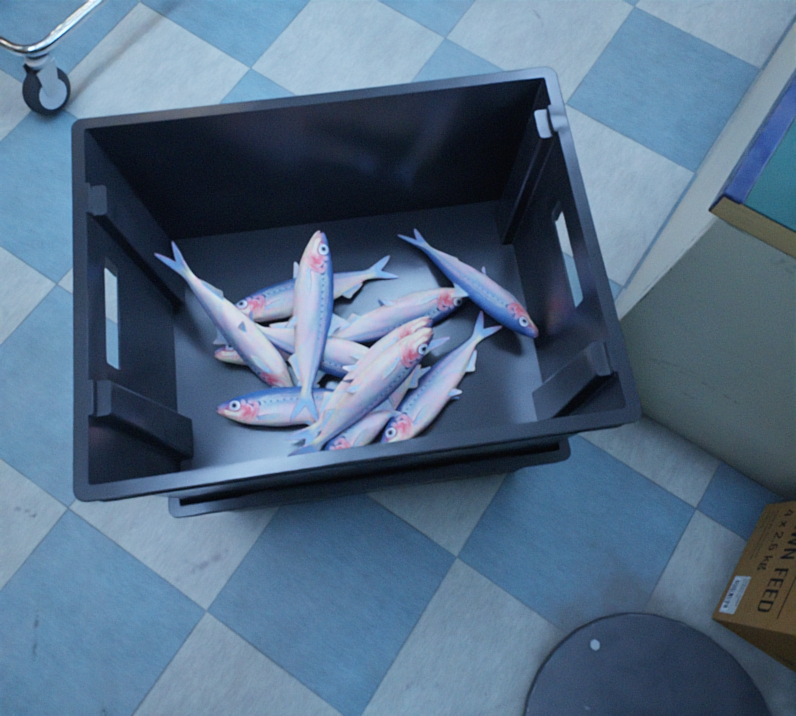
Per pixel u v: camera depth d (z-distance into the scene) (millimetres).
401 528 1125
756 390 903
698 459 1165
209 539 1116
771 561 1021
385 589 1096
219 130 752
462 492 1143
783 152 652
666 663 1055
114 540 1114
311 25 1429
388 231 965
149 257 810
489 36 1426
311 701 1047
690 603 1096
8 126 1346
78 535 1116
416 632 1078
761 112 893
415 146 831
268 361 837
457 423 883
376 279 942
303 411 848
